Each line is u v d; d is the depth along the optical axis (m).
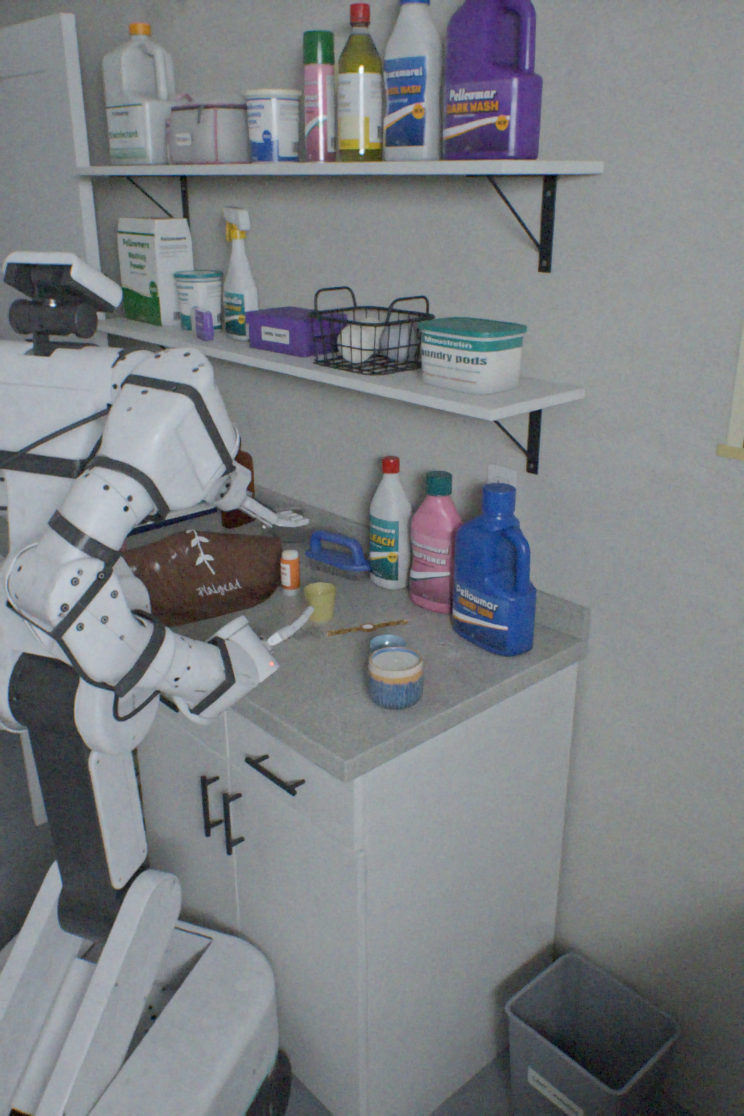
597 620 1.715
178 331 2.191
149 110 2.062
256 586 1.956
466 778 1.612
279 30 1.938
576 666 1.755
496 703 1.593
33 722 1.385
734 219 1.350
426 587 1.833
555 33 1.484
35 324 1.269
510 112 1.395
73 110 2.352
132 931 1.501
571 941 1.978
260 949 1.808
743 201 1.335
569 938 1.980
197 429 1.166
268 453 2.342
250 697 1.547
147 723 1.431
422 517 1.799
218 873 1.861
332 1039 1.685
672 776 1.678
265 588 1.946
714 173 1.355
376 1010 1.621
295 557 1.896
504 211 1.640
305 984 1.708
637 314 1.501
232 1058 1.533
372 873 1.507
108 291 1.279
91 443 1.267
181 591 1.888
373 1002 1.608
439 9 1.634
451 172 1.398
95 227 2.470
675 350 1.469
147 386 1.141
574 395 1.589
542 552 1.770
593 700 1.769
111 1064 1.487
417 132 1.546
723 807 1.615
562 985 1.838
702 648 1.567
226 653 1.288
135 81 2.087
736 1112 1.764
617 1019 1.781
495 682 1.590
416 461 1.959
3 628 1.373
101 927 1.534
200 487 1.183
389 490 1.879
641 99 1.407
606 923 1.890
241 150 1.894
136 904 1.523
